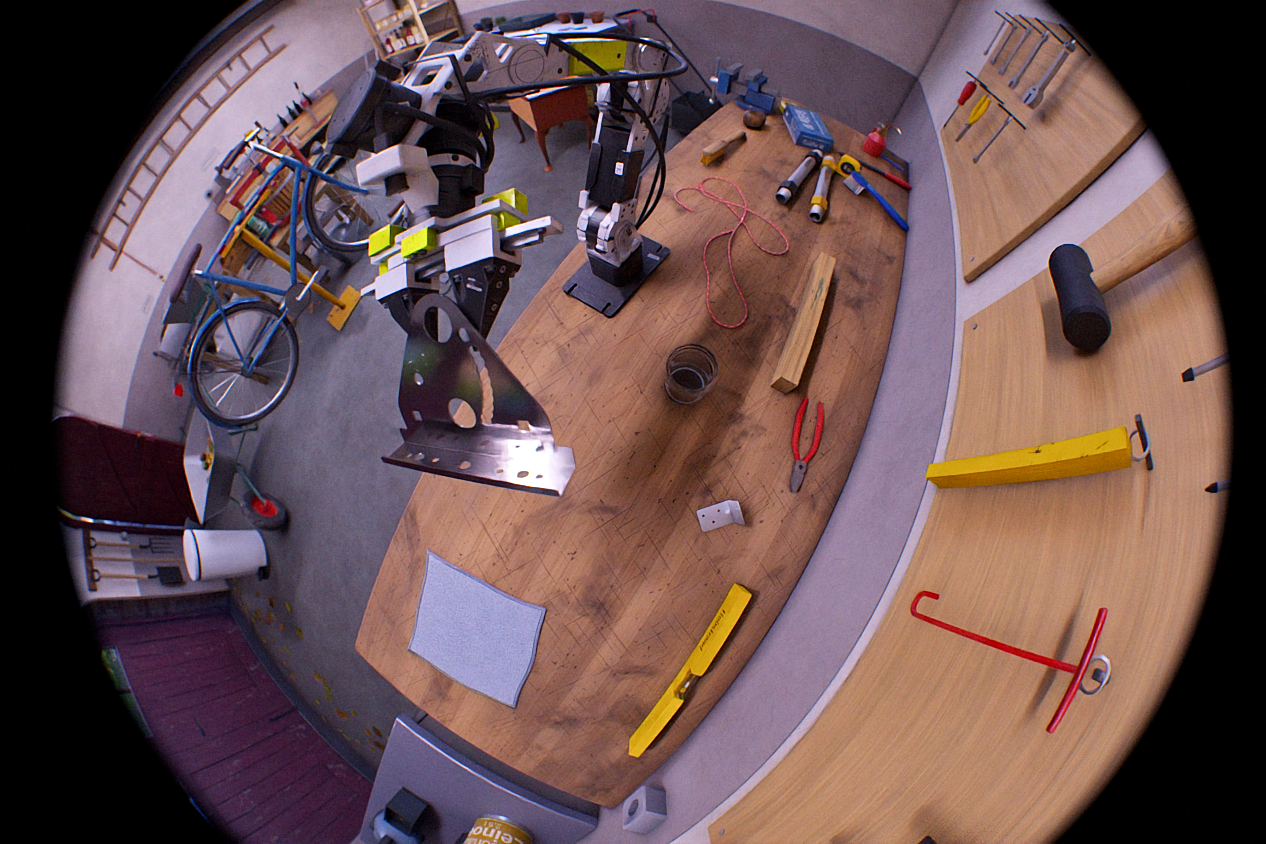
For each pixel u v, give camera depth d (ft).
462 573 1.753
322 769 2.360
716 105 5.502
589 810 1.458
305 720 3.305
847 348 2.026
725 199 2.278
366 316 5.334
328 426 4.890
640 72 0.789
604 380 1.982
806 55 3.493
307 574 4.290
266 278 5.902
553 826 1.255
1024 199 0.646
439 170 0.558
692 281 2.113
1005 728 0.214
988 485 0.731
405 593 1.719
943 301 1.456
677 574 1.769
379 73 0.273
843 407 1.947
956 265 1.375
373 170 0.386
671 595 1.745
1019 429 0.658
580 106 4.735
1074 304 0.343
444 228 0.616
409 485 4.693
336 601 4.222
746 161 2.397
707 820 0.799
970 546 0.701
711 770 1.114
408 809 1.013
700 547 1.797
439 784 1.301
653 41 0.678
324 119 4.661
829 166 2.279
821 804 0.482
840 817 0.385
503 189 5.892
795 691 1.125
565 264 2.148
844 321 2.067
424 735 1.457
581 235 1.632
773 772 0.772
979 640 0.418
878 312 2.089
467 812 1.235
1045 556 0.395
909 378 1.622
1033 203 0.585
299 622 4.037
